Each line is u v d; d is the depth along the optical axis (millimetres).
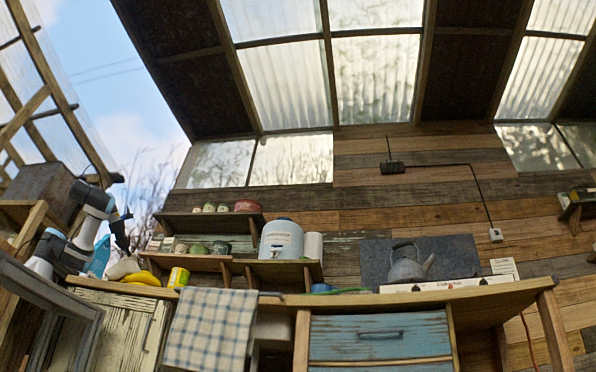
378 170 2046
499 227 1628
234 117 2425
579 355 1071
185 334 856
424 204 1817
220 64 2001
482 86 2042
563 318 1209
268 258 1459
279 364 1324
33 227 1629
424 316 892
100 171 2370
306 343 891
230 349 824
